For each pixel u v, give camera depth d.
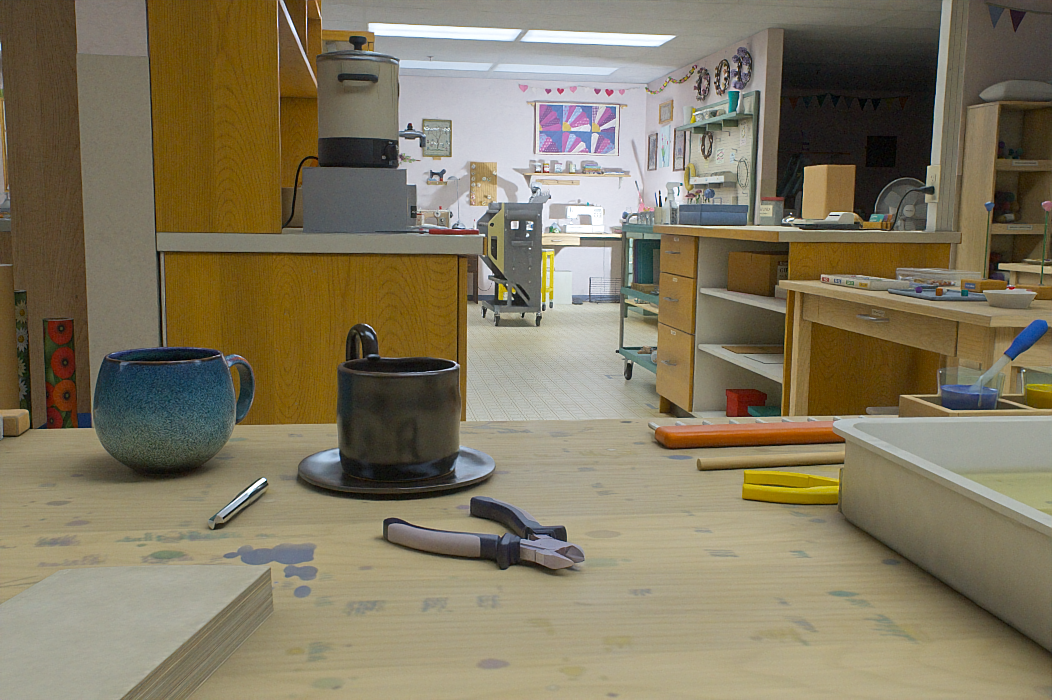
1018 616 0.467
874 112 11.404
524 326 8.584
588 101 10.917
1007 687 0.418
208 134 1.929
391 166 2.232
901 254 3.448
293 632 0.459
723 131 8.353
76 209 2.712
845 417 0.969
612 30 7.833
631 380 5.878
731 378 4.418
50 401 2.218
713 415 4.331
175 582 0.460
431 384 0.692
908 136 11.498
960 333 2.424
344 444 0.706
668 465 0.773
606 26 7.669
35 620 0.425
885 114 11.426
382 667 0.425
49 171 2.690
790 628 0.472
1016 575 0.468
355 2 6.935
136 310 1.947
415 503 0.663
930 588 0.527
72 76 2.670
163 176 1.926
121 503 0.655
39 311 2.730
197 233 1.949
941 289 2.687
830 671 0.429
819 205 3.939
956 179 6.635
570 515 0.641
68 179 2.700
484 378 5.873
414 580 0.525
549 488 0.703
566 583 0.524
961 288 2.965
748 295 3.983
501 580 0.527
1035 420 0.663
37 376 2.750
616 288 11.220
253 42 1.920
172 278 1.961
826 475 0.751
